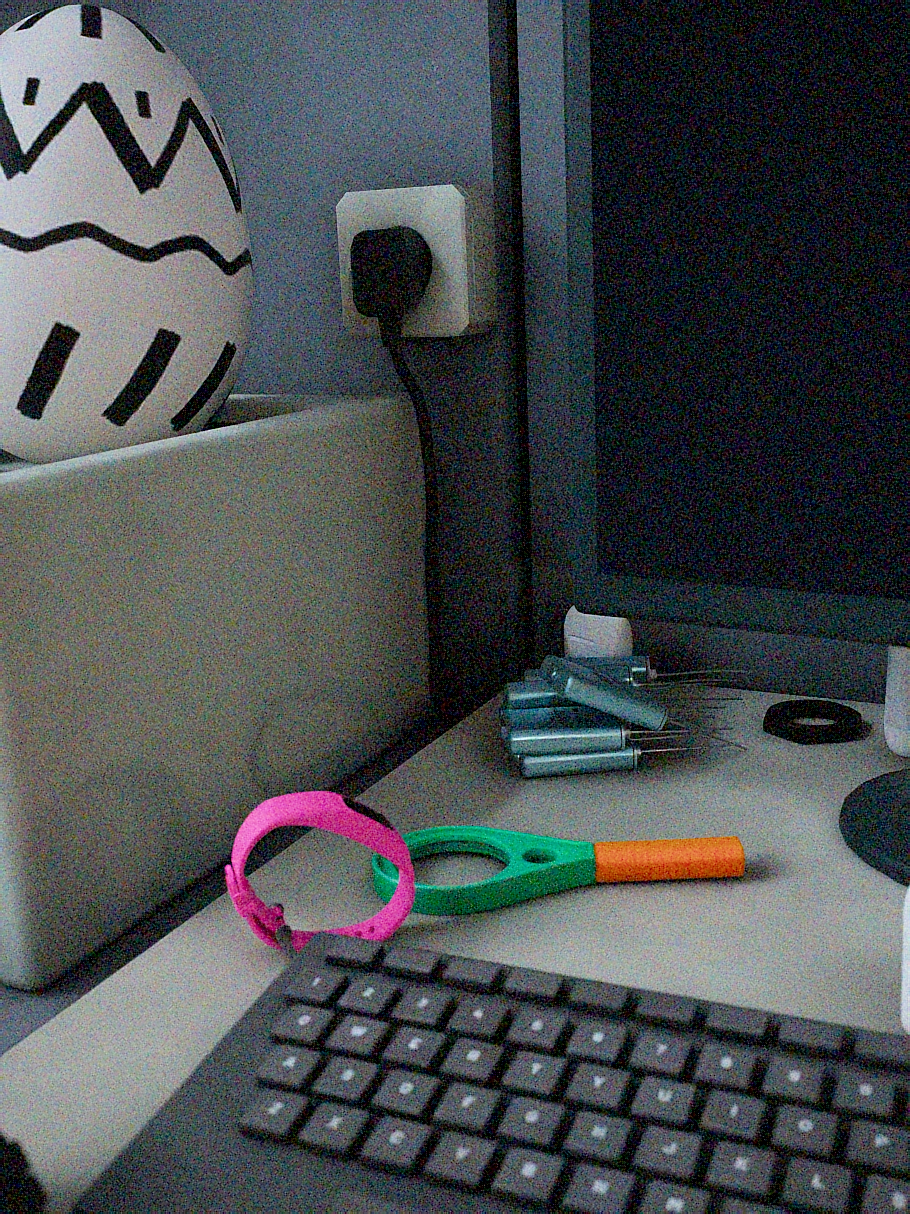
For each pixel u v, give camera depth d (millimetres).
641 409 577
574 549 612
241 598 628
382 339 758
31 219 616
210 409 700
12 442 673
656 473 581
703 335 556
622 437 585
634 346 572
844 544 546
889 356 520
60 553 516
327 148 812
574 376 591
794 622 566
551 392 786
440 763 676
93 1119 400
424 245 756
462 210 739
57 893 528
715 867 530
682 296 556
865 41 497
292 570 666
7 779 503
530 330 782
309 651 686
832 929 494
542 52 739
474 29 753
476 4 749
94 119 624
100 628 540
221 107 838
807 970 466
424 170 787
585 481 600
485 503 823
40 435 660
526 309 780
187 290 648
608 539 600
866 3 494
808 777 638
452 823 602
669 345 564
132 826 567
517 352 800
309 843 588
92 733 540
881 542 539
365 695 743
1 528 487
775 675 767
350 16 784
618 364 578
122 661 554
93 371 637
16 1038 499
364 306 748
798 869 543
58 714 521
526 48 742
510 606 835
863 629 551
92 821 544
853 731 681
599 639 729
